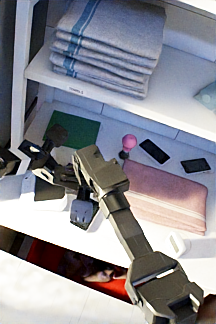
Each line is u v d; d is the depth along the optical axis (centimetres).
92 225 106.3
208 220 116.1
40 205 103.2
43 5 103.6
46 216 105.0
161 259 59.9
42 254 176.1
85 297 91.4
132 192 114.2
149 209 111.2
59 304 88.8
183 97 93.3
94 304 90.7
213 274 103.8
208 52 107.5
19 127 103.2
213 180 127.7
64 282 92.9
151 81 94.7
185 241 109.2
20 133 105.5
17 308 85.9
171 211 112.5
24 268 92.9
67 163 118.9
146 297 54.5
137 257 59.9
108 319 88.9
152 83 94.2
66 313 87.7
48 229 102.5
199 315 123.3
